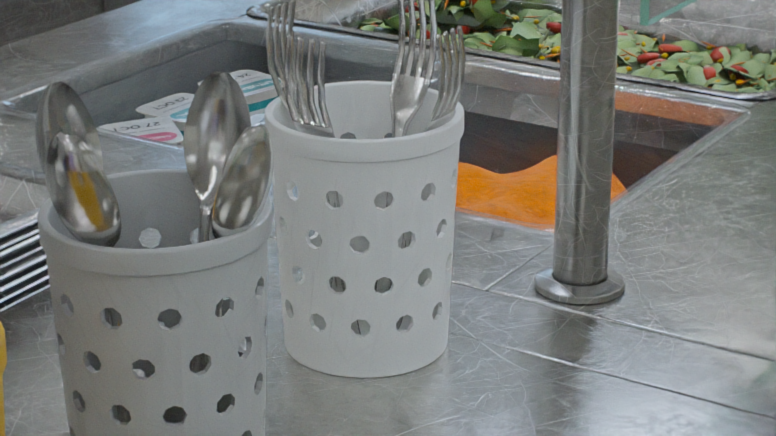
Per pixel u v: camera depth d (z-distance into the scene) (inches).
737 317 38.80
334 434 33.78
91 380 30.02
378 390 35.53
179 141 53.99
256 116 56.35
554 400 35.08
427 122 37.19
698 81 62.20
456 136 35.07
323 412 34.64
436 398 35.19
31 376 36.17
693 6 67.07
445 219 35.68
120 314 30.07
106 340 29.48
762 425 34.04
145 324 29.21
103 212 28.44
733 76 62.40
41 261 40.76
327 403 35.00
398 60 37.28
